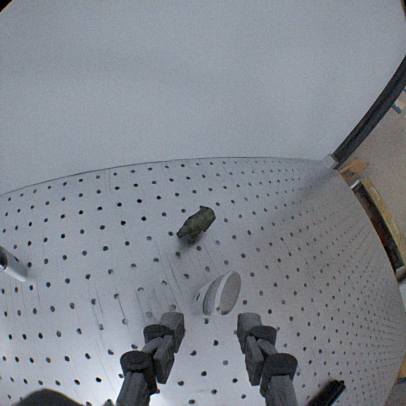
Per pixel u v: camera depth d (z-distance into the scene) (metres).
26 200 0.152
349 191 0.463
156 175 0.243
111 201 0.200
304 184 0.363
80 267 0.148
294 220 0.287
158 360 0.053
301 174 0.383
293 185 0.343
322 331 0.189
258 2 0.089
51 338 0.096
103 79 0.121
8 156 0.110
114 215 0.192
